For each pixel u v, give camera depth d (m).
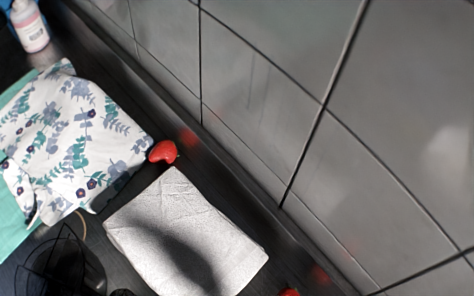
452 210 0.230
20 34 0.592
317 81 0.259
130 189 0.568
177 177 0.509
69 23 0.630
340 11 0.194
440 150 0.207
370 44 0.196
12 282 0.509
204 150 0.504
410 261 0.311
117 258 0.534
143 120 0.608
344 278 0.444
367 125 0.249
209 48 0.345
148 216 0.482
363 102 0.237
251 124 0.387
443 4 0.137
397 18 0.167
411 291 0.340
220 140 0.482
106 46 0.541
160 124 0.588
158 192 0.495
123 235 0.475
